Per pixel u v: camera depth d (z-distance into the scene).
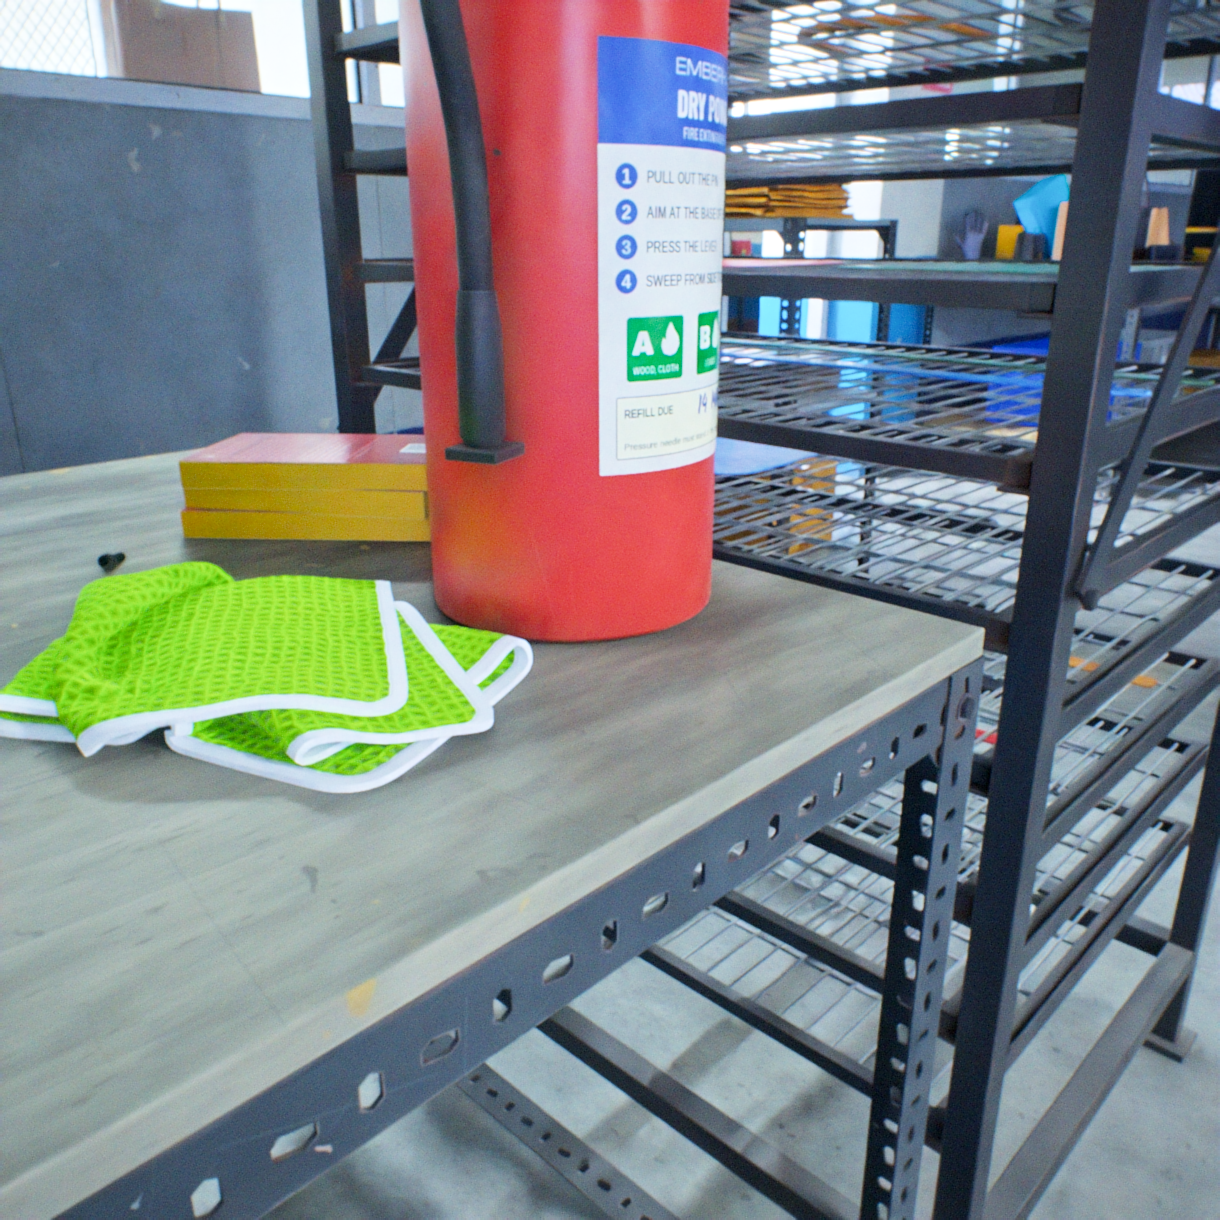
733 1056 1.296
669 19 0.456
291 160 2.515
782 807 0.448
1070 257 0.584
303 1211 1.091
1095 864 0.970
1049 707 0.664
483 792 0.398
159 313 2.375
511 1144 1.171
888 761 0.514
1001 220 5.219
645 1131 1.188
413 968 0.309
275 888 0.339
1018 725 0.675
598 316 0.484
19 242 2.141
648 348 0.497
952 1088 0.785
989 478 0.661
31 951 0.310
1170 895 1.611
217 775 0.410
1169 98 0.653
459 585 0.552
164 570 0.536
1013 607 0.659
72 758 0.424
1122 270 0.582
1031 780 0.678
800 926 0.884
